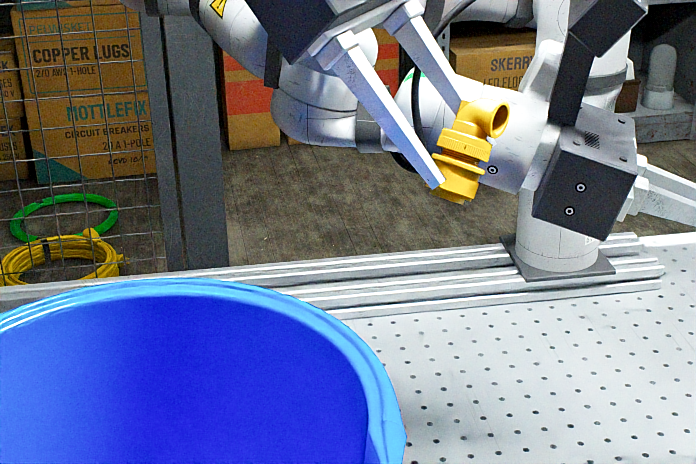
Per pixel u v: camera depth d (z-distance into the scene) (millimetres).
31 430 619
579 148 720
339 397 578
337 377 575
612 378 984
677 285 1139
